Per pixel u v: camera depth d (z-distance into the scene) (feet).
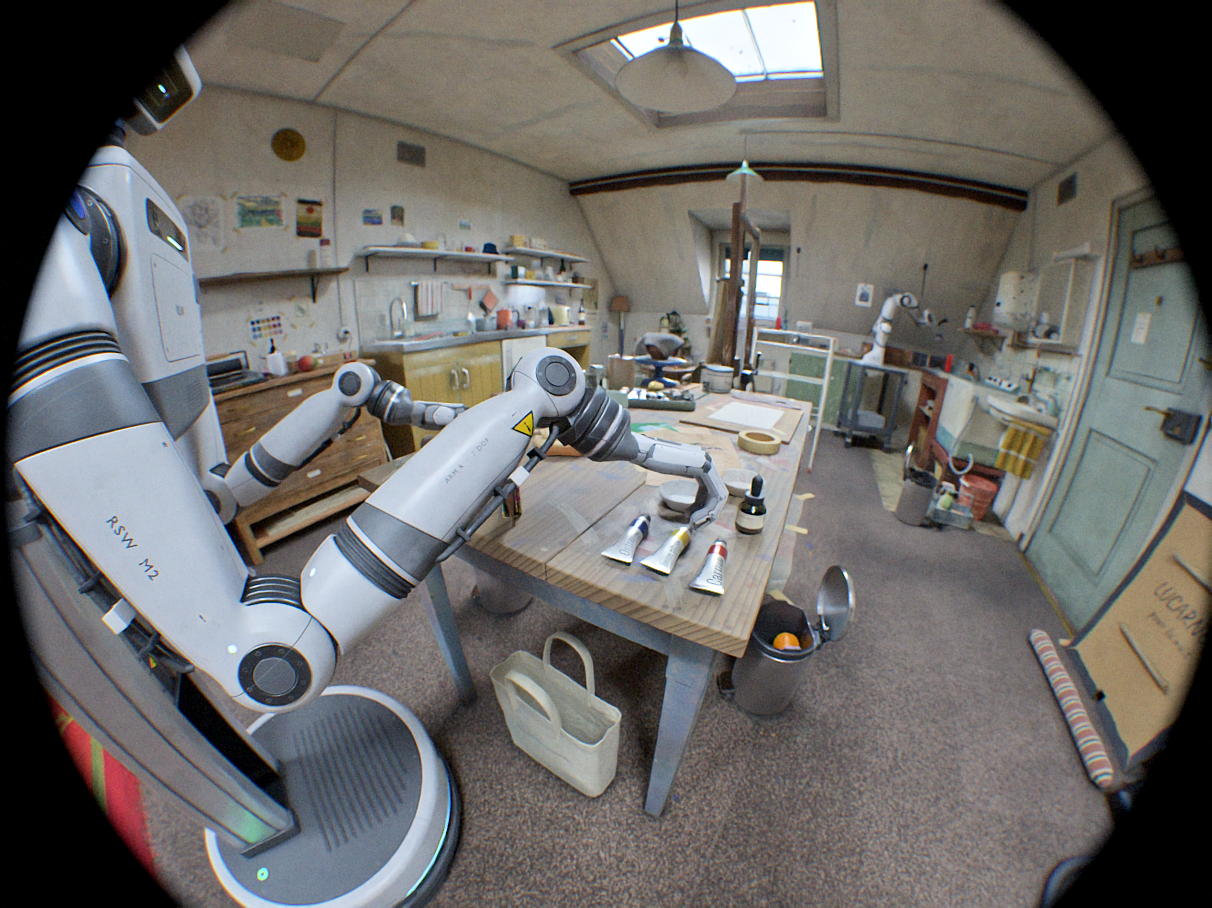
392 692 3.223
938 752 2.495
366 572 0.756
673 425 3.304
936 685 3.204
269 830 1.200
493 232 9.473
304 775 1.657
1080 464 4.059
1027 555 5.211
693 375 16.122
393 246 6.841
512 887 1.801
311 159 4.850
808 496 7.618
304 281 5.699
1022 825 1.608
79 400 0.306
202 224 3.703
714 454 2.654
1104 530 3.255
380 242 6.831
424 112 5.760
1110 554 3.053
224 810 1.012
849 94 4.522
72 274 0.269
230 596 0.547
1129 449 2.927
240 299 4.735
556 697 2.812
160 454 0.458
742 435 2.855
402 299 7.770
